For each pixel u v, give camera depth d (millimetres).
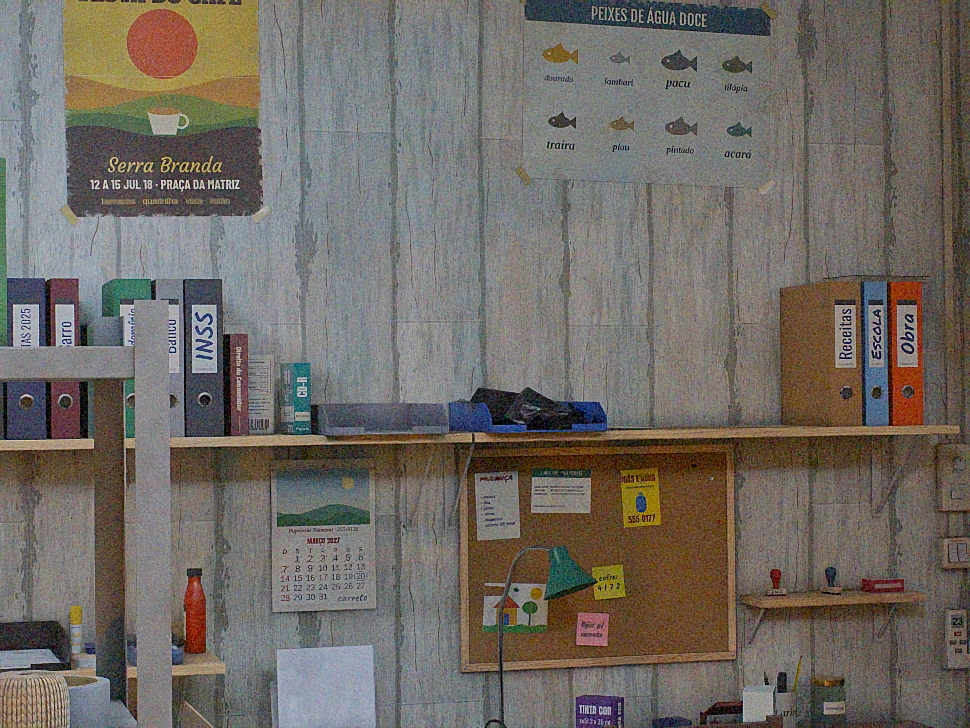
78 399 4169
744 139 4878
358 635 4612
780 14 4910
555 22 4758
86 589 4454
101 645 2194
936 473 4999
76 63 4466
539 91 4745
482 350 4700
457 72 4695
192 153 4530
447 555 4670
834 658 4919
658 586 4790
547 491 4721
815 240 4924
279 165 4582
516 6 4735
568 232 4759
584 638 4737
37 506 4430
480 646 4673
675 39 4836
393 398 4642
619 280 4790
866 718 4938
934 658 4989
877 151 4971
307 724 4432
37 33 4446
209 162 4539
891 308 4653
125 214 4488
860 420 4628
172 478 4507
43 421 4150
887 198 4976
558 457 4730
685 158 4838
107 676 2195
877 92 4974
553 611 4721
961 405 5020
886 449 4964
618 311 4788
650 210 4814
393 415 4638
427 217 4670
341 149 4620
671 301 4824
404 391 4649
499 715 4594
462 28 4700
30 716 1821
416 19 4671
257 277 4565
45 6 4452
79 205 4462
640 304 4803
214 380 4243
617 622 4761
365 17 4640
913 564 4978
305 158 4598
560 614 4725
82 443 4162
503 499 4693
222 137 4548
